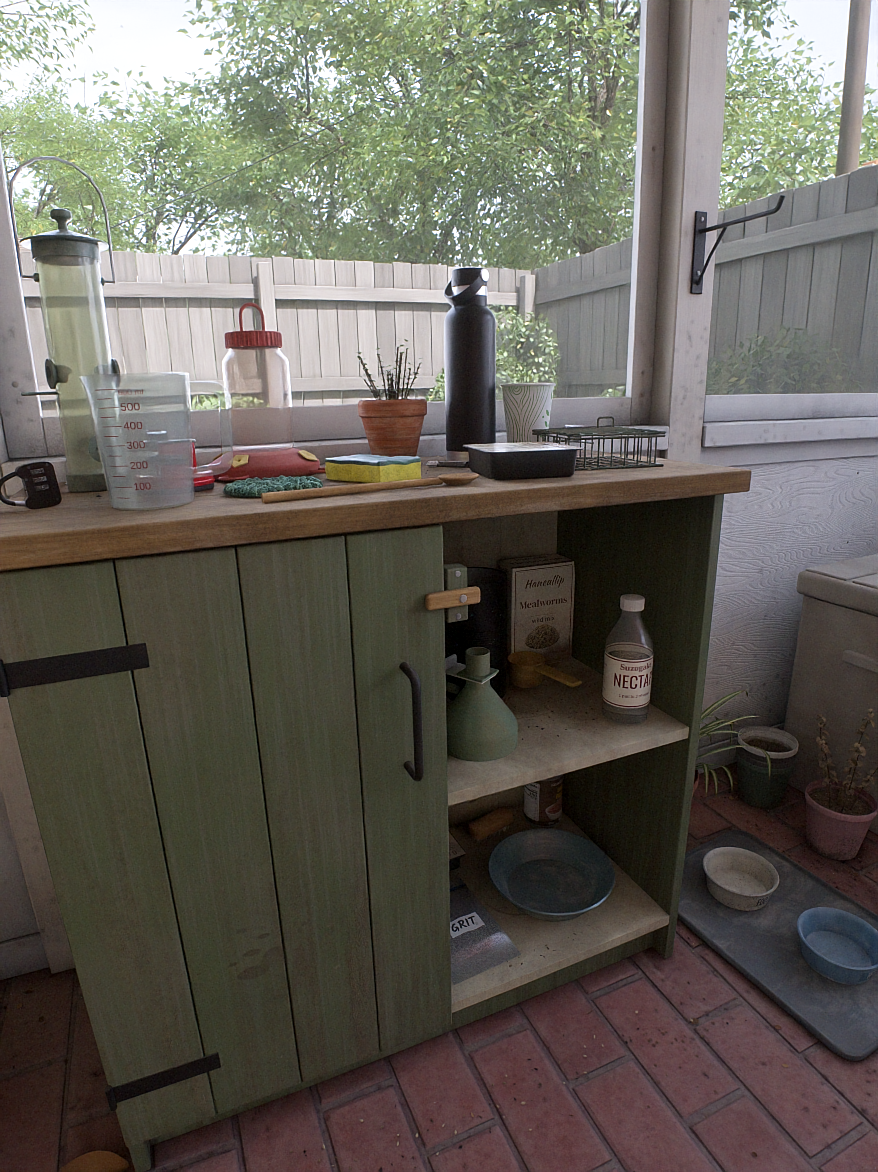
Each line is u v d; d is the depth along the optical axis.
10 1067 0.895
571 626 1.169
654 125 1.139
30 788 0.585
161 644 0.599
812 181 1.355
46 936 1.030
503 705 0.898
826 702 1.403
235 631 0.623
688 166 1.128
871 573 1.366
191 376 0.992
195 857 0.666
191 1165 0.775
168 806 0.640
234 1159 0.783
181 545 0.574
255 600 0.623
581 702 1.026
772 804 1.433
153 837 0.642
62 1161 0.778
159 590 0.586
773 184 1.318
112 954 0.657
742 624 1.513
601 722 0.963
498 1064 0.899
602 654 1.116
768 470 1.422
